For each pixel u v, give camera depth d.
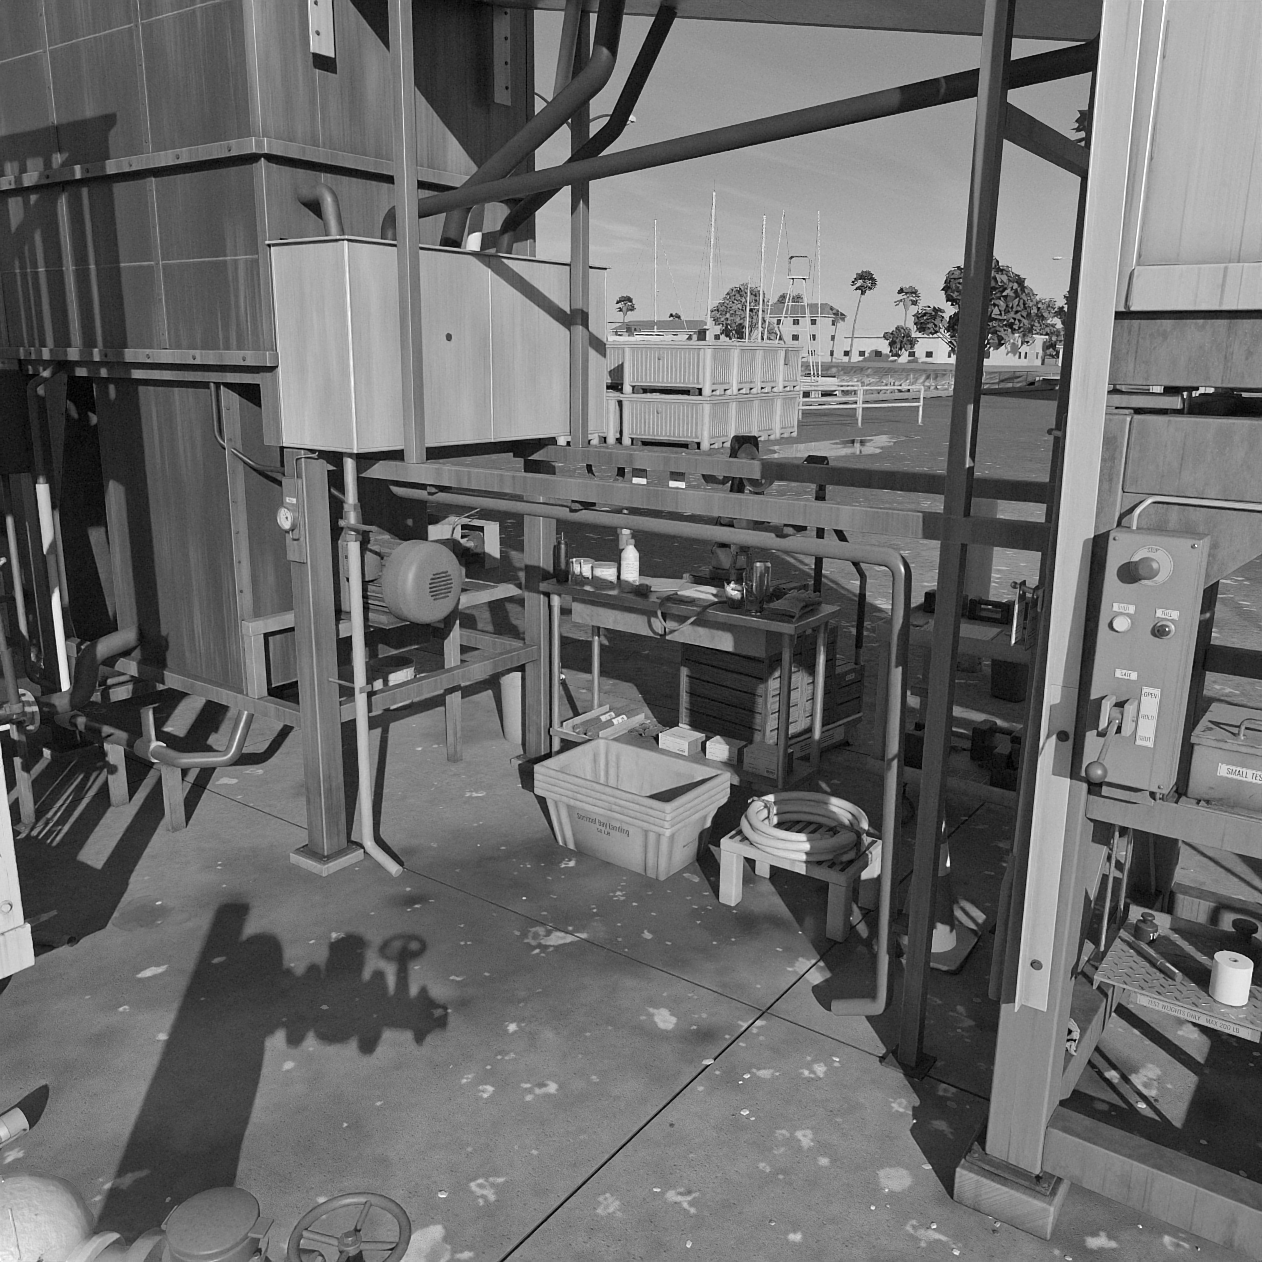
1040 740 2.144
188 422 4.054
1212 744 2.060
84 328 4.216
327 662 3.815
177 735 5.299
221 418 3.932
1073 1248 2.318
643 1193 2.453
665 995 3.210
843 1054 2.950
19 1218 1.407
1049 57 2.350
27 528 4.780
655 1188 2.465
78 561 5.225
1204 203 1.864
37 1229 1.407
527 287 3.965
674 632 4.369
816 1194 2.457
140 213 3.867
